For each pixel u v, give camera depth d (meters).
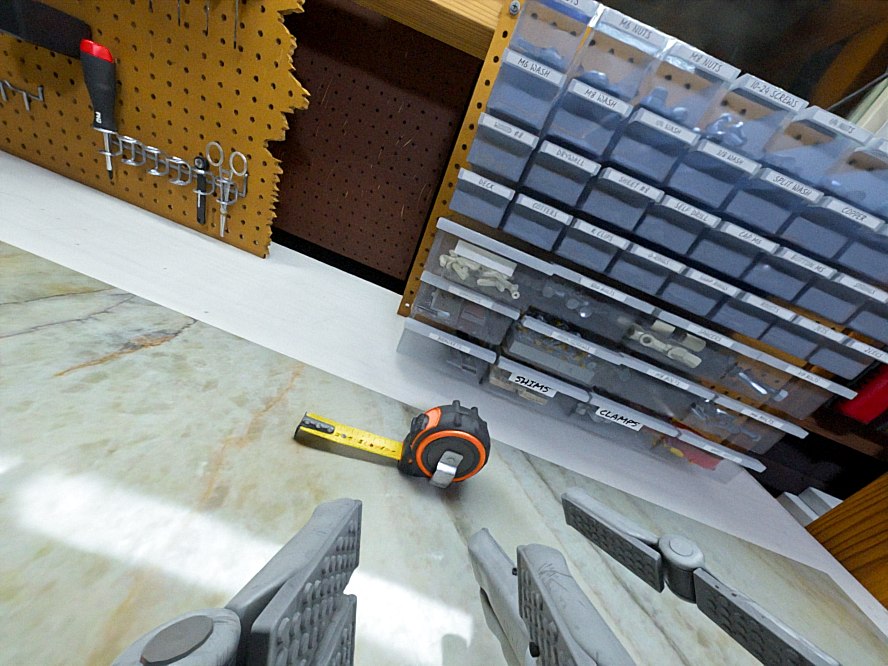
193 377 0.247
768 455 0.765
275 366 0.293
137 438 0.192
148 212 0.490
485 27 0.356
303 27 0.468
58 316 0.250
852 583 0.338
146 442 0.192
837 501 0.645
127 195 0.487
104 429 0.189
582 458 0.352
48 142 0.469
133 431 0.195
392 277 0.707
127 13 0.390
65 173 0.485
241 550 0.163
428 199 0.542
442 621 0.169
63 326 0.243
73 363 0.219
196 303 0.333
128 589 0.136
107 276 0.317
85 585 0.133
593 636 0.057
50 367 0.211
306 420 0.236
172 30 0.391
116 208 0.460
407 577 0.181
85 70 0.391
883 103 0.481
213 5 0.375
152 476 0.177
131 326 0.269
